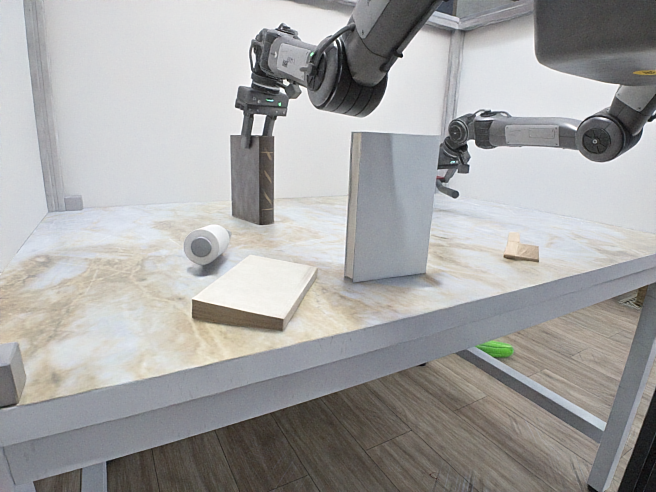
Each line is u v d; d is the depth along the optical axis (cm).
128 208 103.6
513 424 143.2
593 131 69.1
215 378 34.8
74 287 49.4
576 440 134.9
